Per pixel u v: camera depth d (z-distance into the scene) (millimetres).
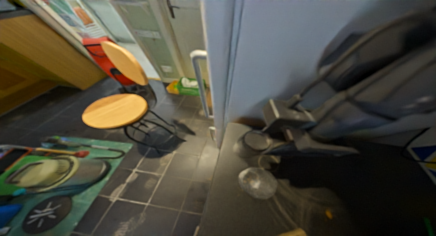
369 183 281
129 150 1181
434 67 67
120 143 1222
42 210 850
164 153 1176
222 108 380
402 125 312
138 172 1058
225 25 160
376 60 95
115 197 938
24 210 867
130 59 440
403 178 291
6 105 1400
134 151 1177
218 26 161
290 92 259
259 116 388
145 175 1045
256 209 242
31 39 1205
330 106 119
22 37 1155
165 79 1851
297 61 190
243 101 320
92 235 802
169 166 1100
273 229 224
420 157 318
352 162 312
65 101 1563
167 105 1589
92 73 1762
